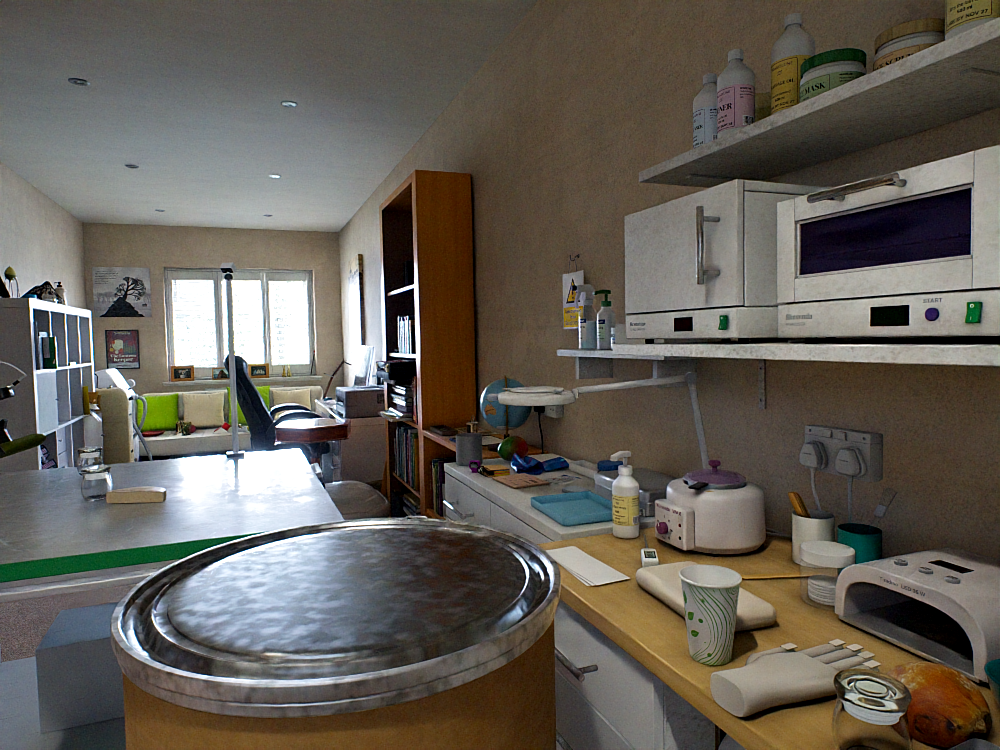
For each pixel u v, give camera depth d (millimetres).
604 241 2059
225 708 634
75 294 6240
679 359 1522
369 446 4288
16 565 1204
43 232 5301
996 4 817
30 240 4963
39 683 1684
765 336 1102
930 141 1081
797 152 1204
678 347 1194
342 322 7554
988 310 733
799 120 1021
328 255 7518
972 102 956
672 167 1304
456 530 1115
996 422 1002
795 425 1370
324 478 5242
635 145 1879
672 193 1728
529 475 1995
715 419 1603
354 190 5467
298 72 3047
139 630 784
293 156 4426
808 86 1045
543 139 2440
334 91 3288
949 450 1071
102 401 4958
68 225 6086
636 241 1344
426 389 3112
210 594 853
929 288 796
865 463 1179
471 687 694
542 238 2480
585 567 1206
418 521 1180
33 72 2986
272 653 687
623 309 1971
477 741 701
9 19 2499
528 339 2637
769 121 1063
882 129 1076
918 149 1100
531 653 773
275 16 2518
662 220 1258
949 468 1072
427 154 3928
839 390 1265
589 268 2154
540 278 2510
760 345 1005
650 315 1307
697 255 1098
